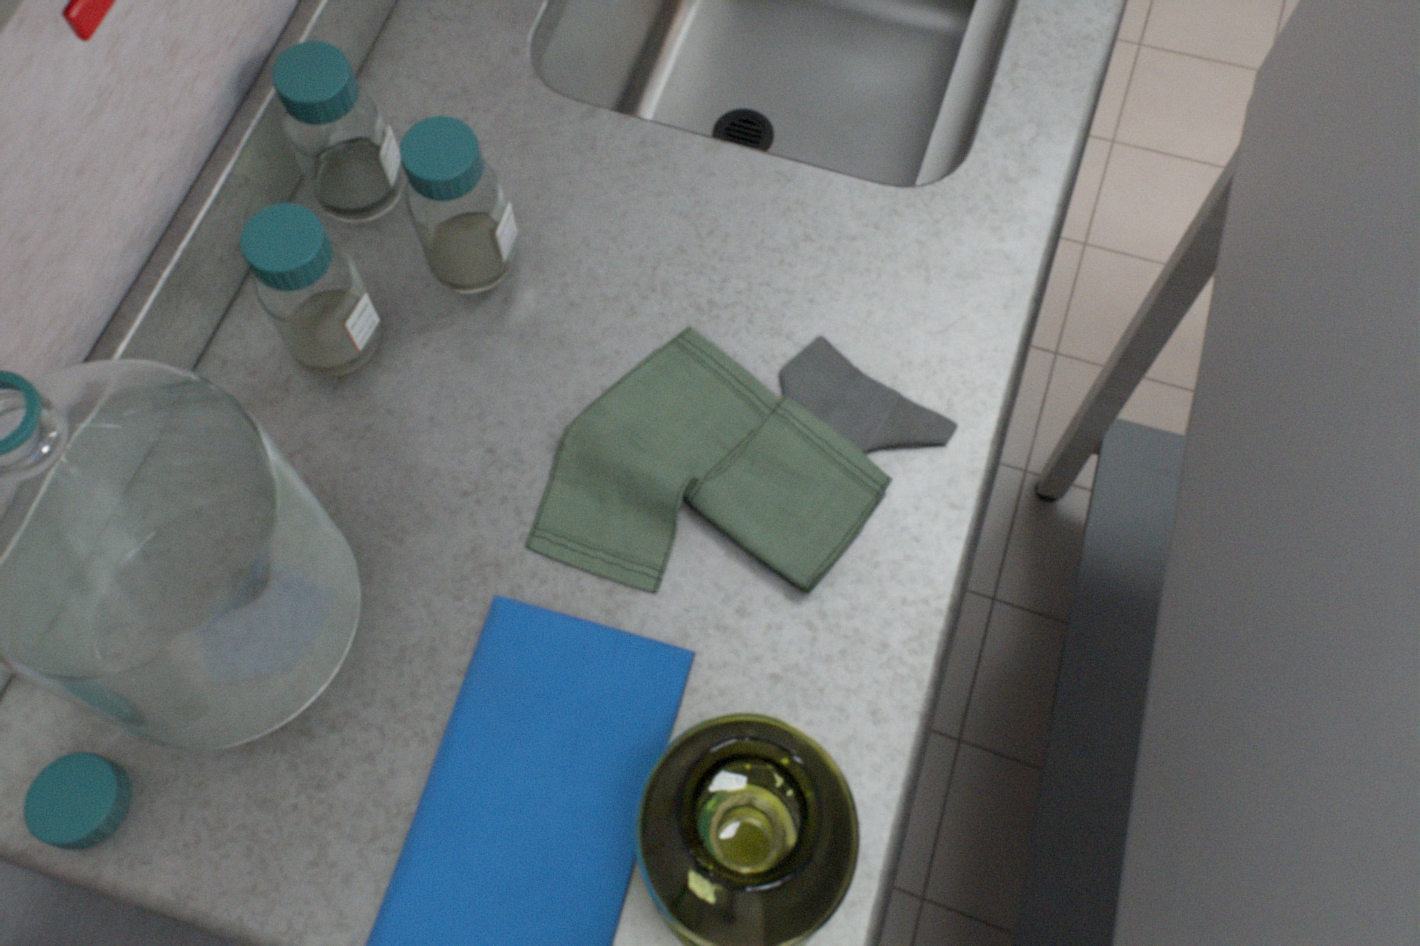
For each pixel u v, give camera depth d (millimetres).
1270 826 652
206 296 998
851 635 915
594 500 955
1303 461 740
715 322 1021
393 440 983
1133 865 865
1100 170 2138
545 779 873
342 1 1069
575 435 966
